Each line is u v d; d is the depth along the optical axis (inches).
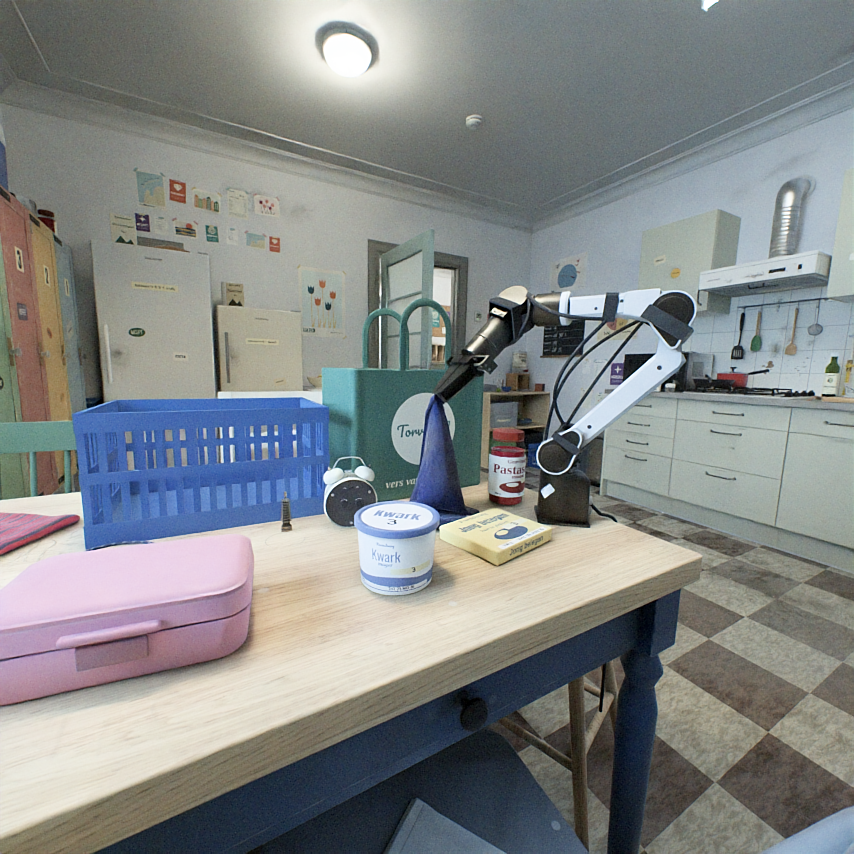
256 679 13.74
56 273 76.27
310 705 12.73
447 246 163.19
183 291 99.66
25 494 57.98
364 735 15.36
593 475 142.99
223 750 11.31
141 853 11.98
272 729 11.96
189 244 120.34
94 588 13.87
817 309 100.48
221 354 106.22
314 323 141.17
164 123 110.71
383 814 20.48
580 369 164.34
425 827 19.84
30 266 64.34
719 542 97.32
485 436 165.77
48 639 12.45
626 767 25.78
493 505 31.88
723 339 118.79
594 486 142.91
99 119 106.32
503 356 184.71
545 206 163.23
